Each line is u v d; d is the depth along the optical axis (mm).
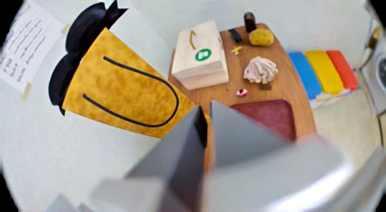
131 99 150
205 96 426
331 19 225
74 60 84
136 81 143
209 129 378
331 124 591
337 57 374
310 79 475
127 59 119
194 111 80
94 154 211
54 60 116
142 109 172
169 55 642
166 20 477
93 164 199
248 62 397
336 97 479
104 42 87
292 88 298
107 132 263
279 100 290
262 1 340
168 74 558
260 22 459
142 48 435
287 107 282
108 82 113
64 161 128
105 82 110
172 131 58
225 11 432
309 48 520
